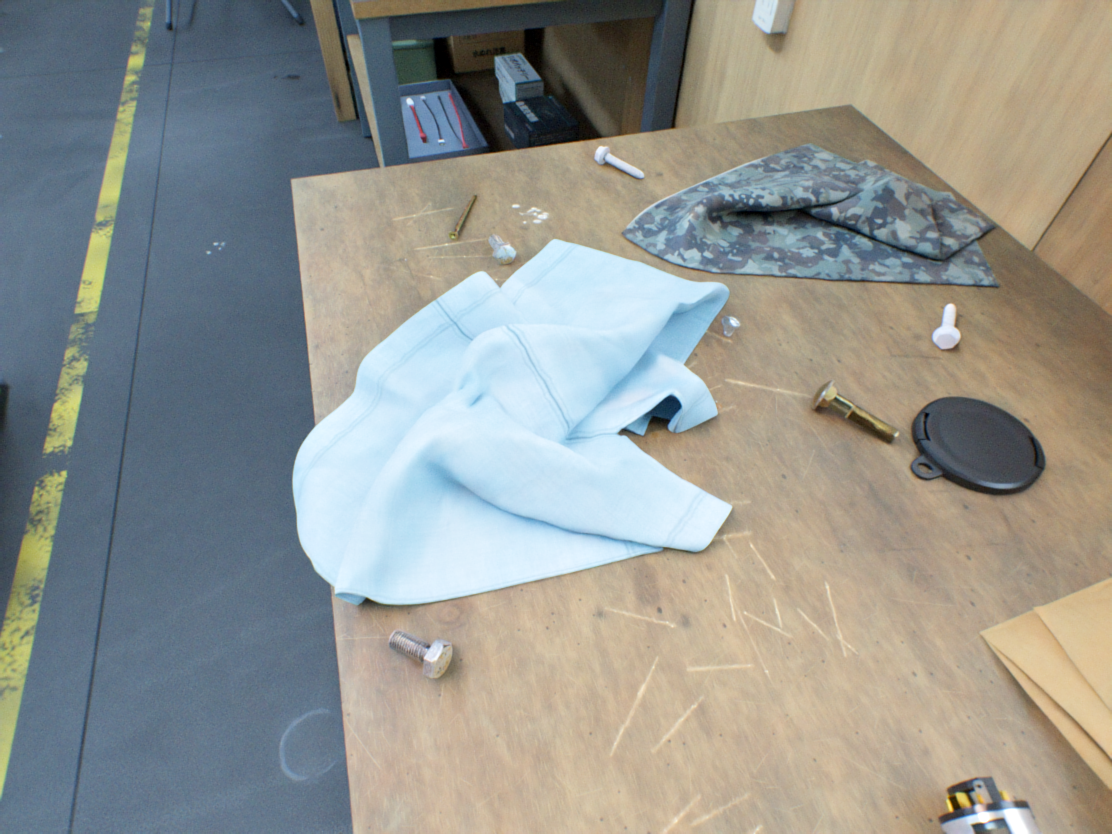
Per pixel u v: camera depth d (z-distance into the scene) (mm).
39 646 1104
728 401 473
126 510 1269
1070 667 347
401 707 338
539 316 513
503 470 387
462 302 486
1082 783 322
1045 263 579
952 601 380
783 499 421
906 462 441
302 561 1207
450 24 979
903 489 428
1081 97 529
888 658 358
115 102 2280
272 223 1860
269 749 1010
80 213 1872
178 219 1863
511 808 311
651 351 476
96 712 1041
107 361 1514
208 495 1293
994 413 458
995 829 310
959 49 621
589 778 319
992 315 535
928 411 458
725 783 319
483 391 440
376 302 534
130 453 1353
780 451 445
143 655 1097
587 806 312
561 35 1661
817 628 368
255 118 2231
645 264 567
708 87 1051
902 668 355
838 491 426
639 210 622
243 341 1562
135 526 1248
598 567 389
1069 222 557
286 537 1237
